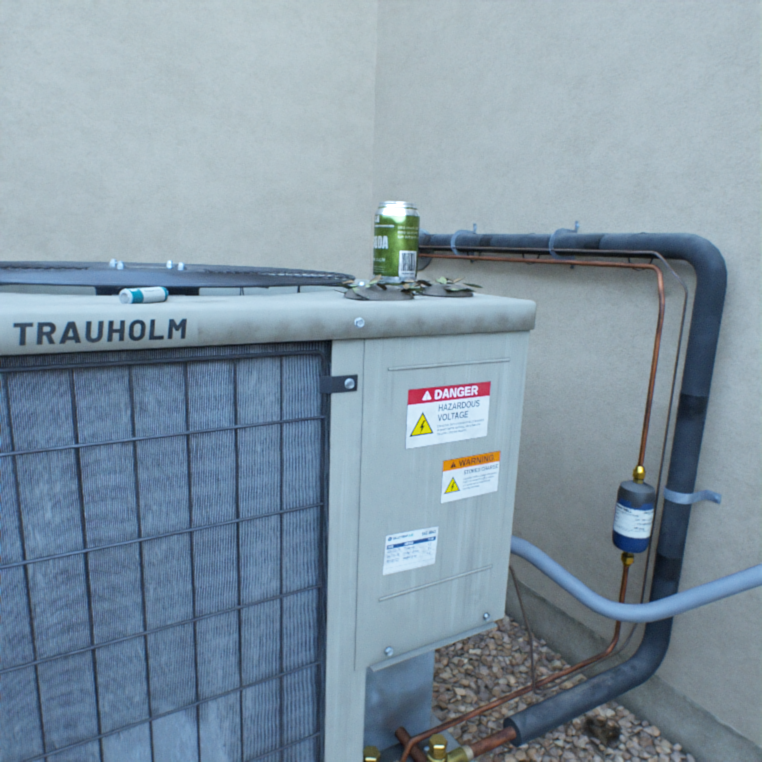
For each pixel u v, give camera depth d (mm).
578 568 1351
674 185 1080
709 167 1023
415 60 1731
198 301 590
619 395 1218
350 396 637
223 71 1695
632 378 1189
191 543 592
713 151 1015
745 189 976
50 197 1549
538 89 1339
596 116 1212
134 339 509
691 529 1106
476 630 804
